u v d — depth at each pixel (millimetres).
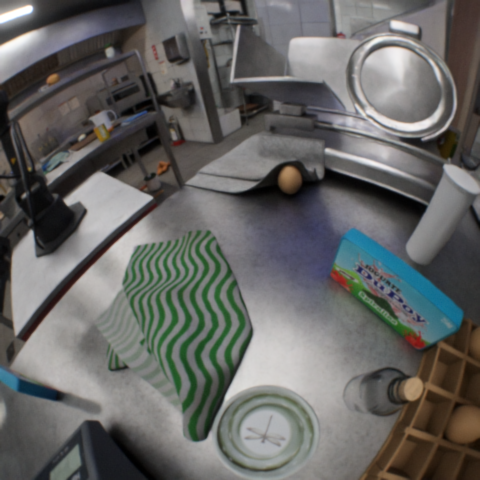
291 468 110
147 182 1677
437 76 194
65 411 167
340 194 338
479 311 151
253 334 218
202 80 2018
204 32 1834
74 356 223
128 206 451
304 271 257
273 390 159
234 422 154
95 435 125
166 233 348
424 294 132
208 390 162
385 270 160
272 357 198
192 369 170
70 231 430
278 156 407
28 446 112
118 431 157
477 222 235
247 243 302
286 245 288
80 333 247
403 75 246
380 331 189
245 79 294
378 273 170
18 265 417
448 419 83
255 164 425
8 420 132
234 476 122
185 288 248
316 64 353
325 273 249
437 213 170
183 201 399
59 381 197
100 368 210
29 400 169
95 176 652
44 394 159
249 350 207
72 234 435
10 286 1691
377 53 255
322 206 325
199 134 2764
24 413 151
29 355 224
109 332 239
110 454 114
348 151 317
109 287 294
